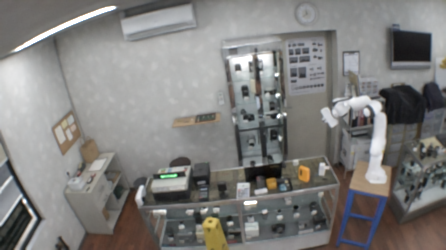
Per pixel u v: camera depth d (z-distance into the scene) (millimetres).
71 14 1255
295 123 3637
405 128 2945
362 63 2936
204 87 3153
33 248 1960
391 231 2342
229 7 2712
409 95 2878
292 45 3136
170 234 2526
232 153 3575
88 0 969
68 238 2671
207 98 3218
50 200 2512
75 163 3198
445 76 2850
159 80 3119
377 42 2789
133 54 2969
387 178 2002
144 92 3193
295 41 3110
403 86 2926
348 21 2705
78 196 2810
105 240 3013
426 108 2824
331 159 3707
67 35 2827
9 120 1979
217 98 3215
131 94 3206
